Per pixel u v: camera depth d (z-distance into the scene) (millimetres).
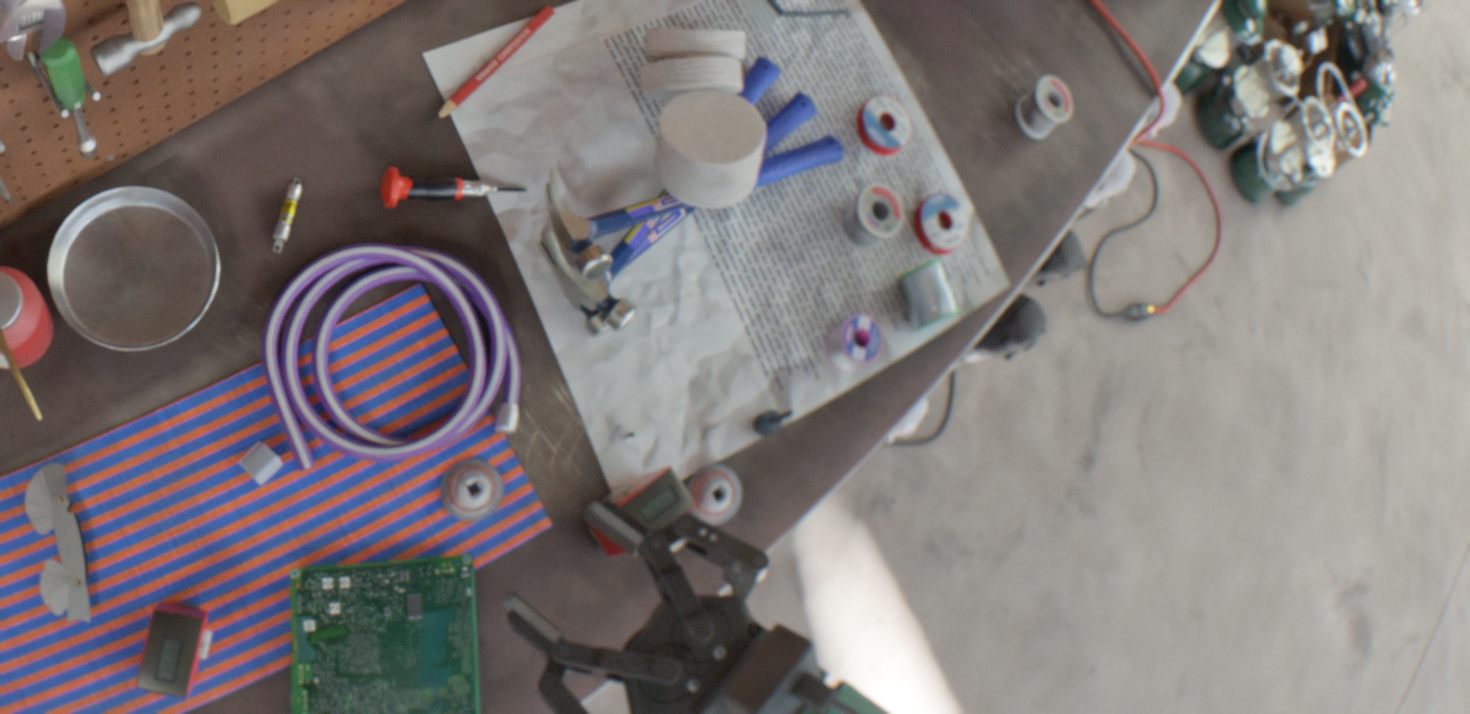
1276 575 1197
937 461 1547
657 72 944
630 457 842
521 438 866
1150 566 1320
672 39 952
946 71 980
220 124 1045
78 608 821
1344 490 1218
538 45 1050
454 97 1024
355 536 840
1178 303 1570
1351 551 1137
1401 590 1014
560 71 1034
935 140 943
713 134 880
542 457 856
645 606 776
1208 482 1362
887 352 847
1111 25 967
